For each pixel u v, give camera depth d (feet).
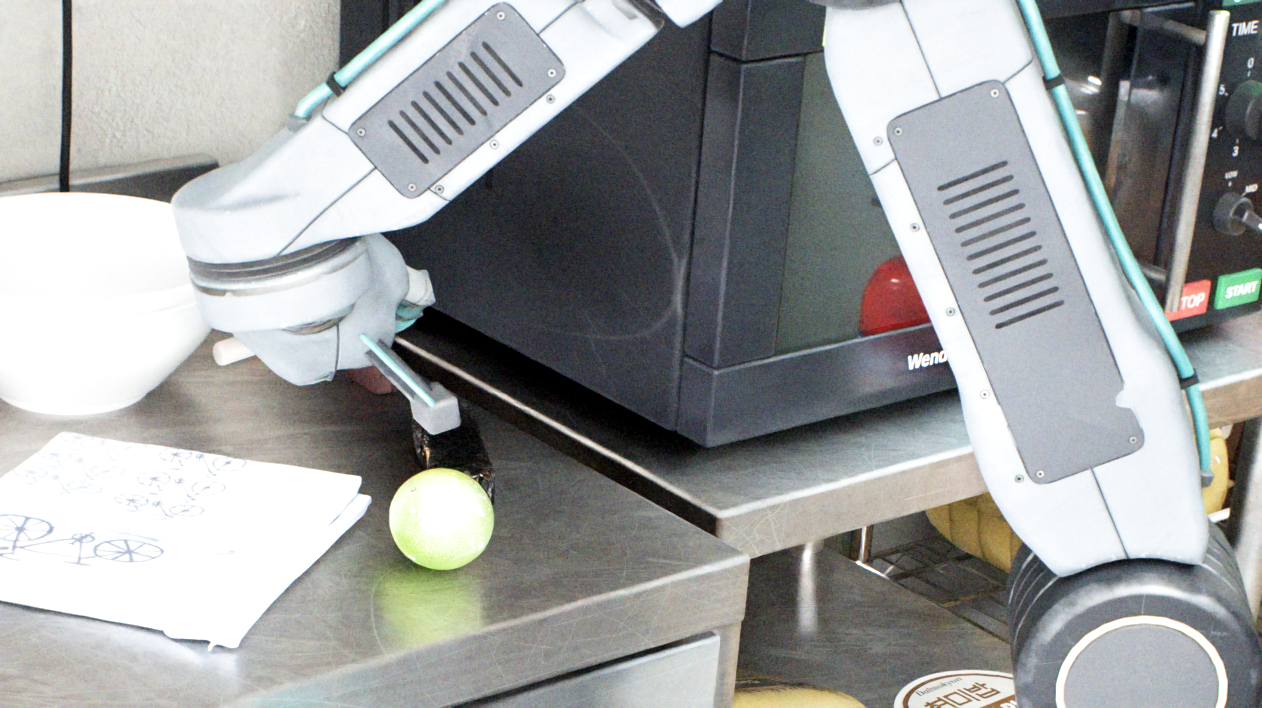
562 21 3.941
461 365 5.791
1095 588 4.192
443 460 5.142
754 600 7.447
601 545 5.035
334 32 6.296
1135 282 4.072
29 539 4.825
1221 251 6.107
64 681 4.433
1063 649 4.230
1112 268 4.028
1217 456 7.894
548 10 3.934
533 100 3.998
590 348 5.558
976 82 3.908
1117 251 4.054
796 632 7.291
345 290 4.173
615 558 4.989
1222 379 6.036
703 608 5.017
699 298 5.253
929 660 7.197
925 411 5.737
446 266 5.881
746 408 5.367
